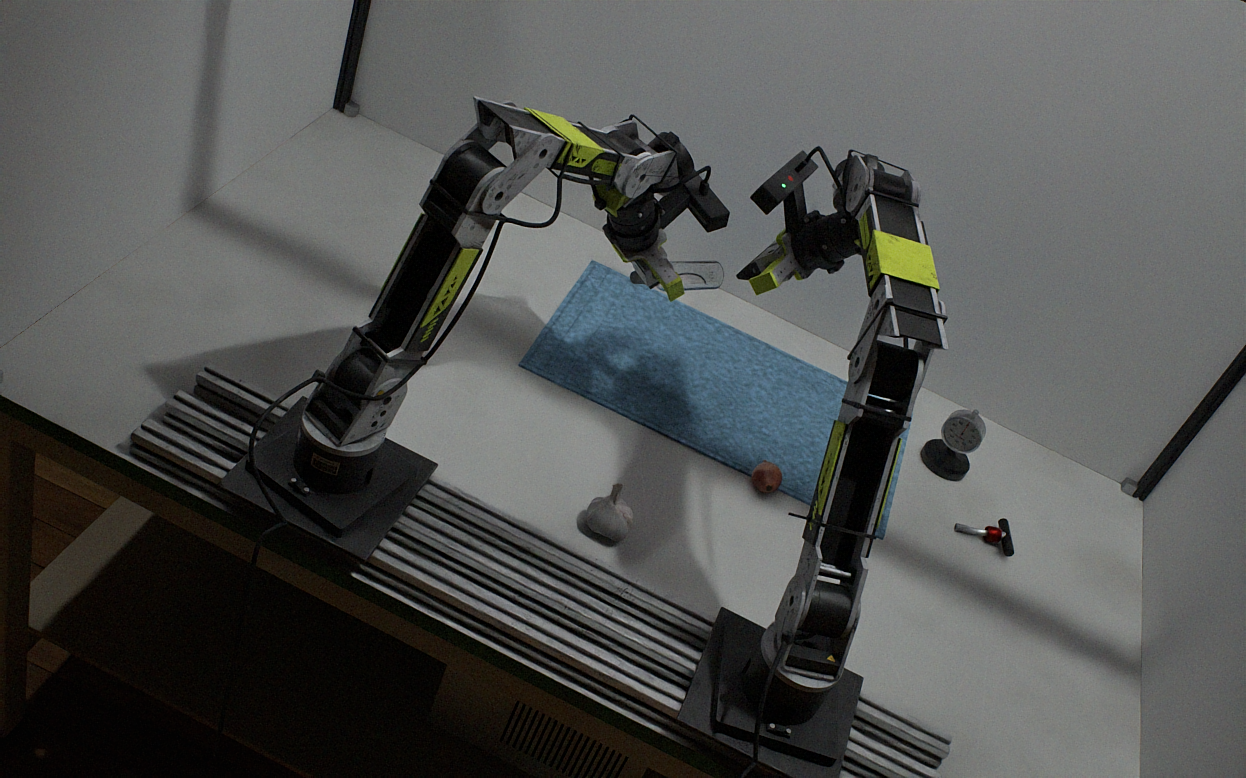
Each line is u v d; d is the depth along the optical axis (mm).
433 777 1854
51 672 2048
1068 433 2070
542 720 1834
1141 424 2021
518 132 1295
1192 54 1712
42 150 1434
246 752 2054
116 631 1864
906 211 1484
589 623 1484
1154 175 1812
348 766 1824
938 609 1727
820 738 1430
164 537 2012
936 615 1717
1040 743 1604
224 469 1475
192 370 1612
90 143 1519
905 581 1747
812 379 2019
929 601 1733
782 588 1661
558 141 1349
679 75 1959
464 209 1322
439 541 1494
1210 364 1933
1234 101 1726
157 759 1997
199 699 1826
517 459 1681
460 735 1912
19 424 1518
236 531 1479
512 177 1330
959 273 1985
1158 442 2028
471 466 1645
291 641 1947
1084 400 2031
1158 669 1713
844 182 1539
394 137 2158
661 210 1639
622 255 1666
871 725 1521
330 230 1914
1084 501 2019
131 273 1707
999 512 1928
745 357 2005
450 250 1395
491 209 1339
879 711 1524
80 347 1580
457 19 2027
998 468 2010
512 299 1931
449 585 1457
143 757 1992
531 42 2008
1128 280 1905
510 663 1449
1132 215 1852
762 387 1961
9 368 1519
